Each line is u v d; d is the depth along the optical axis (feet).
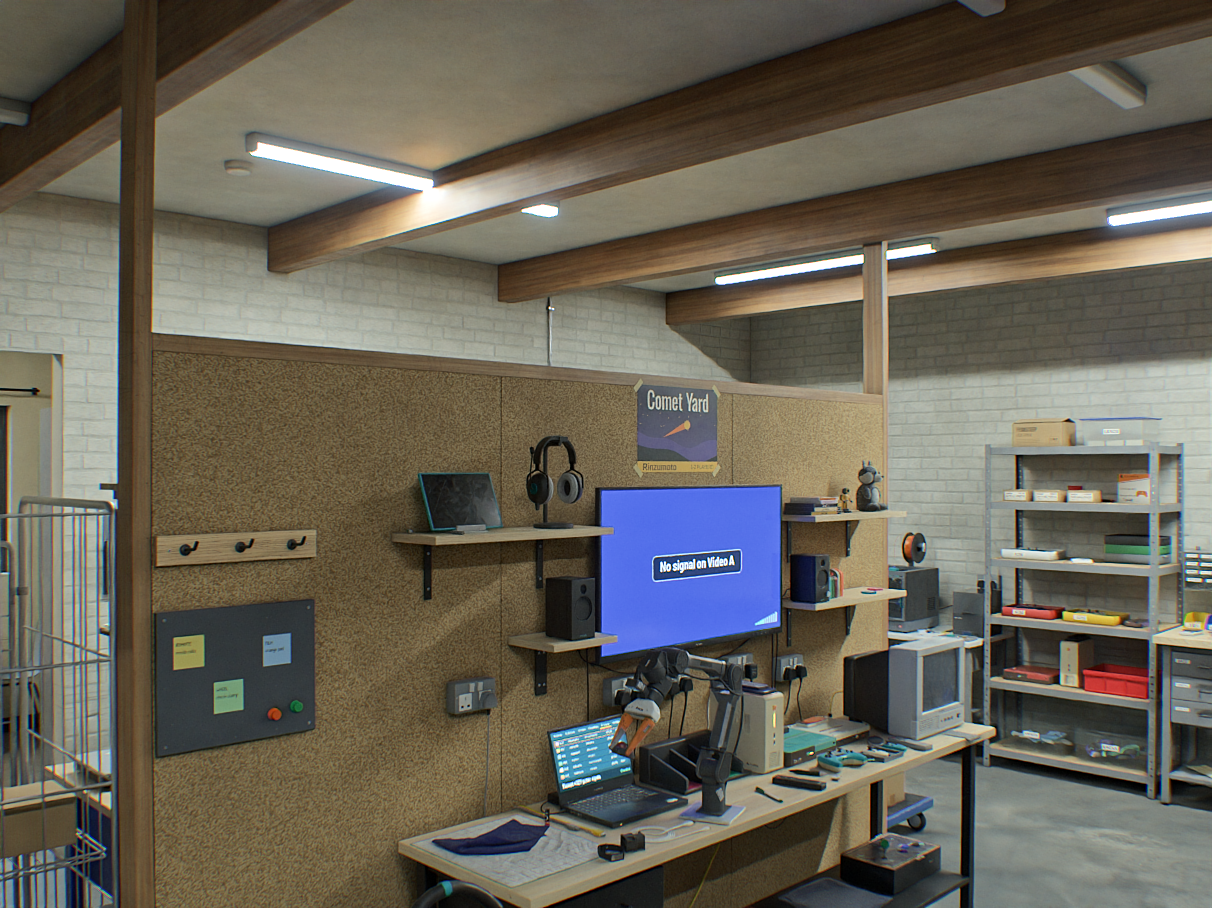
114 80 9.772
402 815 9.834
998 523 22.301
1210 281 19.367
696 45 10.174
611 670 11.695
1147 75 10.787
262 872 8.865
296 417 9.120
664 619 11.859
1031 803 18.545
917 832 17.135
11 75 10.767
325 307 18.699
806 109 10.210
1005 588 22.181
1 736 7.897
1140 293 20.260
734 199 16.099
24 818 8.331
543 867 8.994
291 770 9.062
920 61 9.347
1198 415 19.520
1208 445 19.390
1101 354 20.789
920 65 9.347
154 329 16.602
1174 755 19.754
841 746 12.928
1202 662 17.903
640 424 12.048
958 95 9.415
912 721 13.121
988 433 22.470
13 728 10.131
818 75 10.112
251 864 8.797
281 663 8.964
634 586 11.531
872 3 9.200
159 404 8.300
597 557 11.185
